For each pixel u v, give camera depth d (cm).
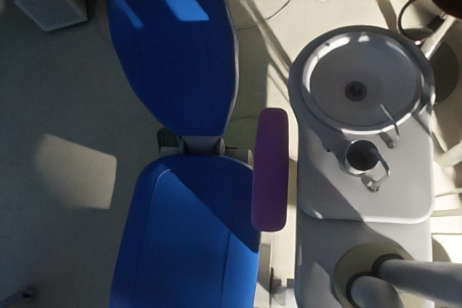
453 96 188.1
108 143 207.5
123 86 213.7
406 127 88.7
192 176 149.4
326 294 86.1
